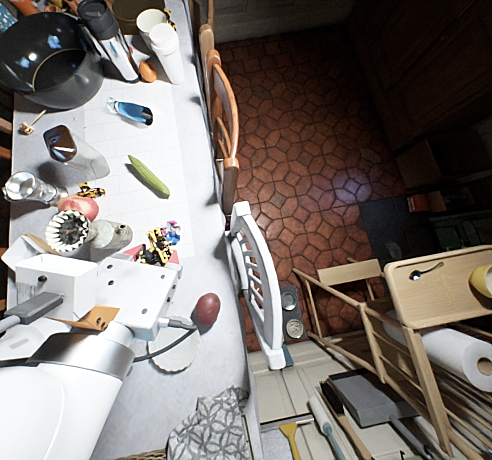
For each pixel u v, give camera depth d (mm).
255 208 1310
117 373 132
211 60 424
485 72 841
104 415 121
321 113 1444
